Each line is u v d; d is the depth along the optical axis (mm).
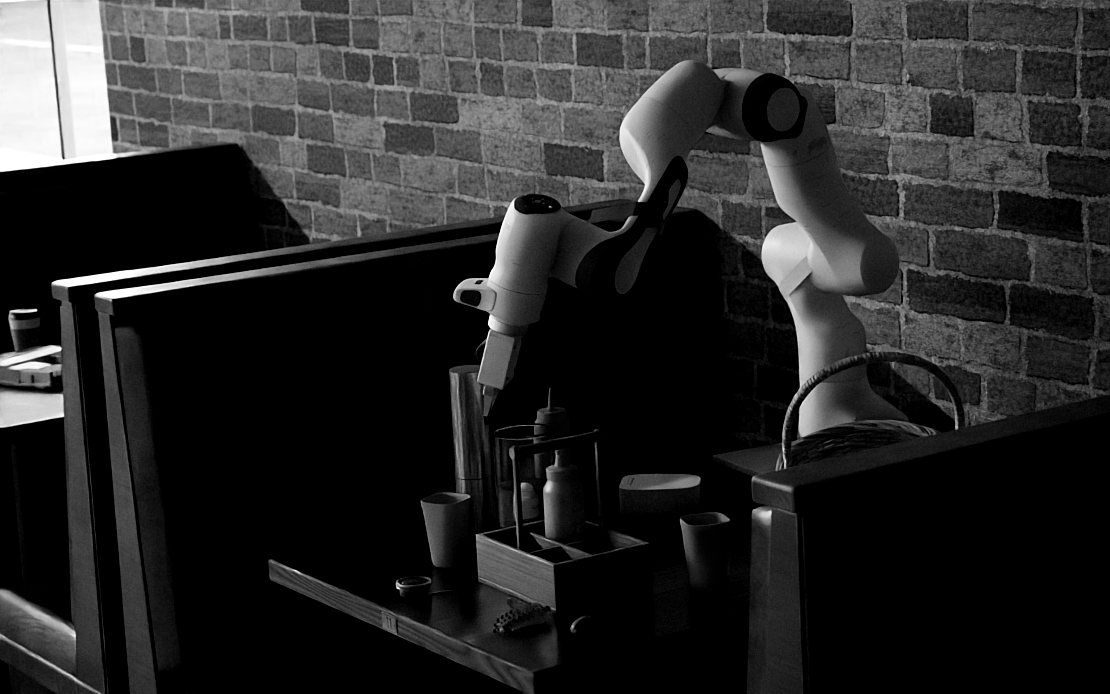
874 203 4279
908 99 4170
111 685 4303
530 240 3580
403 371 4292
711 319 4714
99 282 4203
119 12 6704
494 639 3273
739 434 4695
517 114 5166
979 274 4090
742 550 3625
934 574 2749
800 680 2671
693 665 4199
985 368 4112
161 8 6489
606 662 3195
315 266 4246
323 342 4203
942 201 4138
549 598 3371
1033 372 4021
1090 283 3889
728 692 4249
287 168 6046
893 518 2703
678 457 4630
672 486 3840
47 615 4553
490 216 5312
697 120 3745
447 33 5346
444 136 5419
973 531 2775
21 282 5890
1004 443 2794
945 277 4159
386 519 4282
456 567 3614
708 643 3289
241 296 4190
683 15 4647
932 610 2754
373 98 5651
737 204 4595
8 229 5868
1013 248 4016
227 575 4108
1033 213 3968
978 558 2785
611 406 4540
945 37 4075
